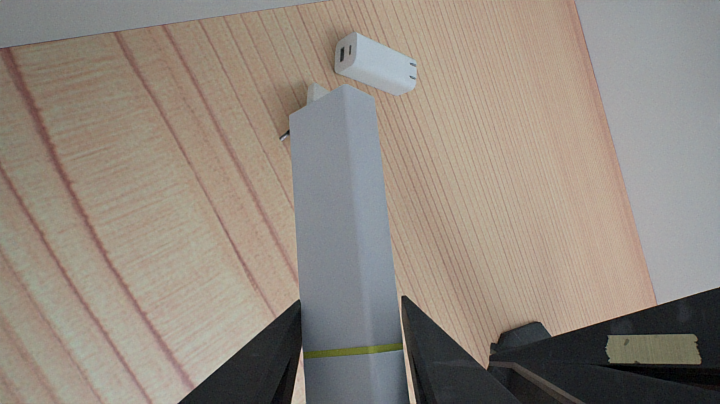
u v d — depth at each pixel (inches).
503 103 26.91
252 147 16.59
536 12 30.35
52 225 12.61
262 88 17.08
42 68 12.82
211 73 15.89
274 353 4.97
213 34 16.07
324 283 5.75
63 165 12.91
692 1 29.36
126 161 13.93
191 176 15.12
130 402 13.38
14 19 11.01
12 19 10.97
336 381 5.39
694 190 33.24
